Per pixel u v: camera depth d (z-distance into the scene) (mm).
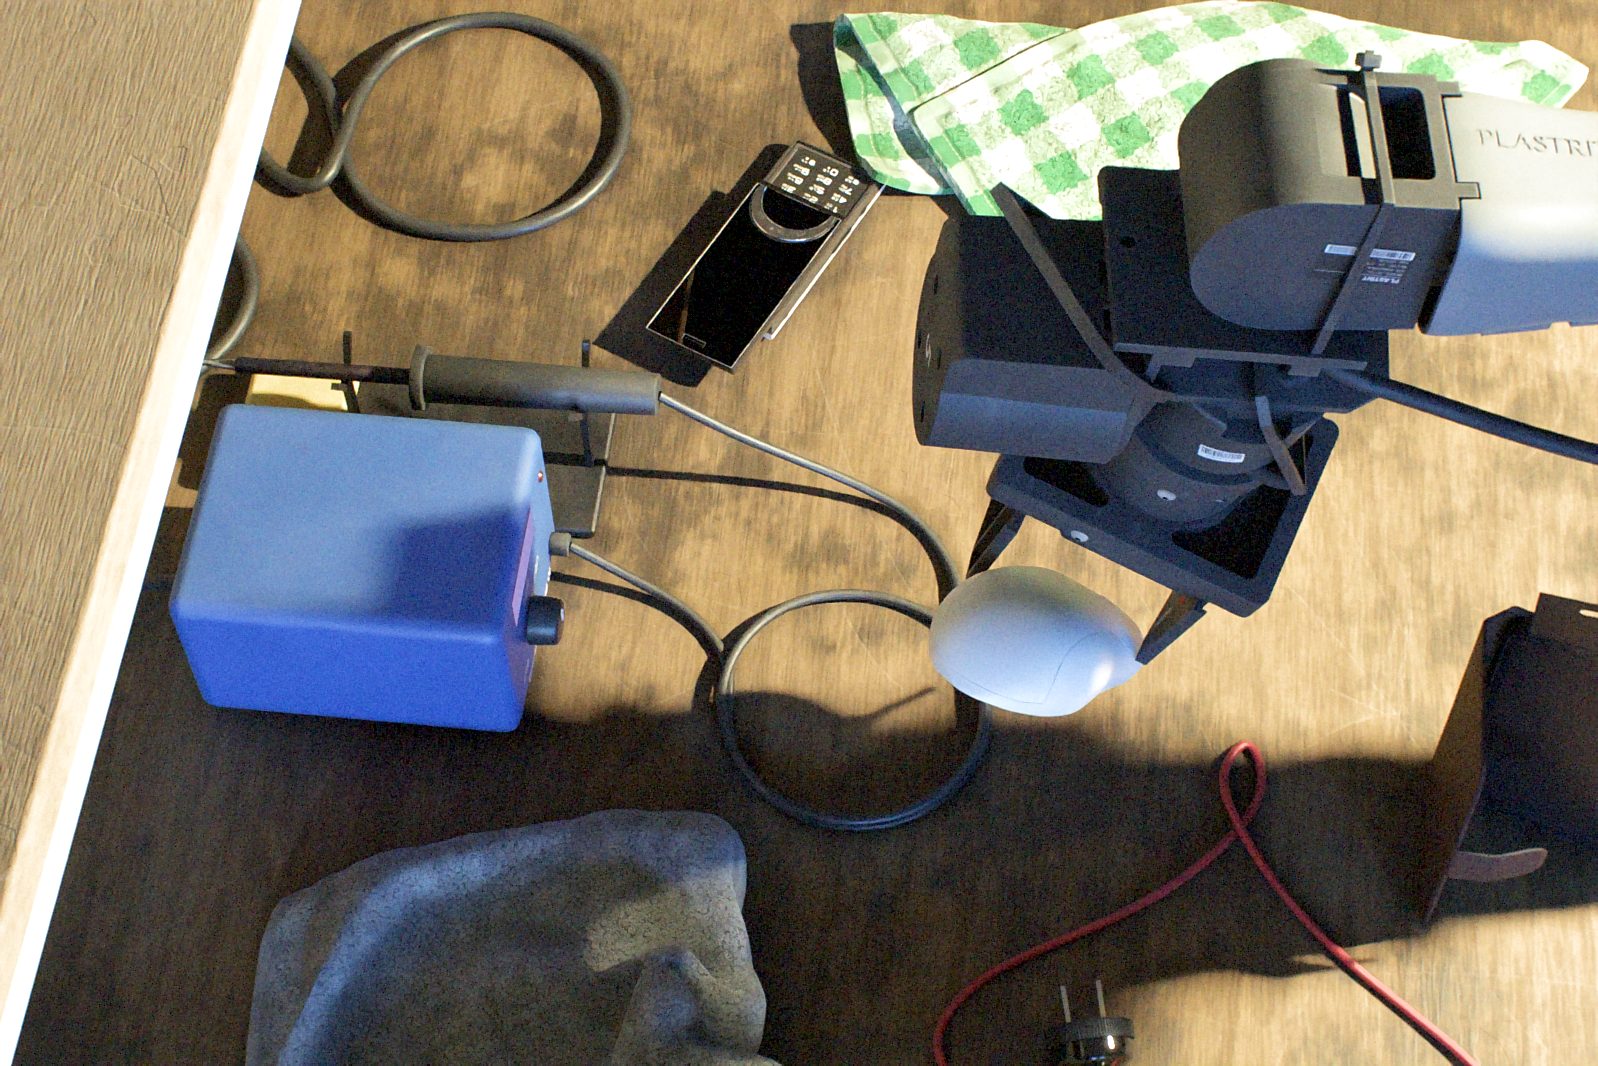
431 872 1092
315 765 1144
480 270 1277
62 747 636
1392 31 1314
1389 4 1351
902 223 1287
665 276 1273
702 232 1286
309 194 1303
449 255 1282
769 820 1127
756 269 1254
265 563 1096
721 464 1218
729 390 1239
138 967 1099
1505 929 1095
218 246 736
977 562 1032
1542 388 1231
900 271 1272
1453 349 1243
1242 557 971
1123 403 858
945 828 1123
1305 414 867
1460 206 795
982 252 863
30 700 635
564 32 1343
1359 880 1108
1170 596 1042
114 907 1113
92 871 1121
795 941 1099
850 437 1225
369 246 1286
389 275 1277
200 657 1115
